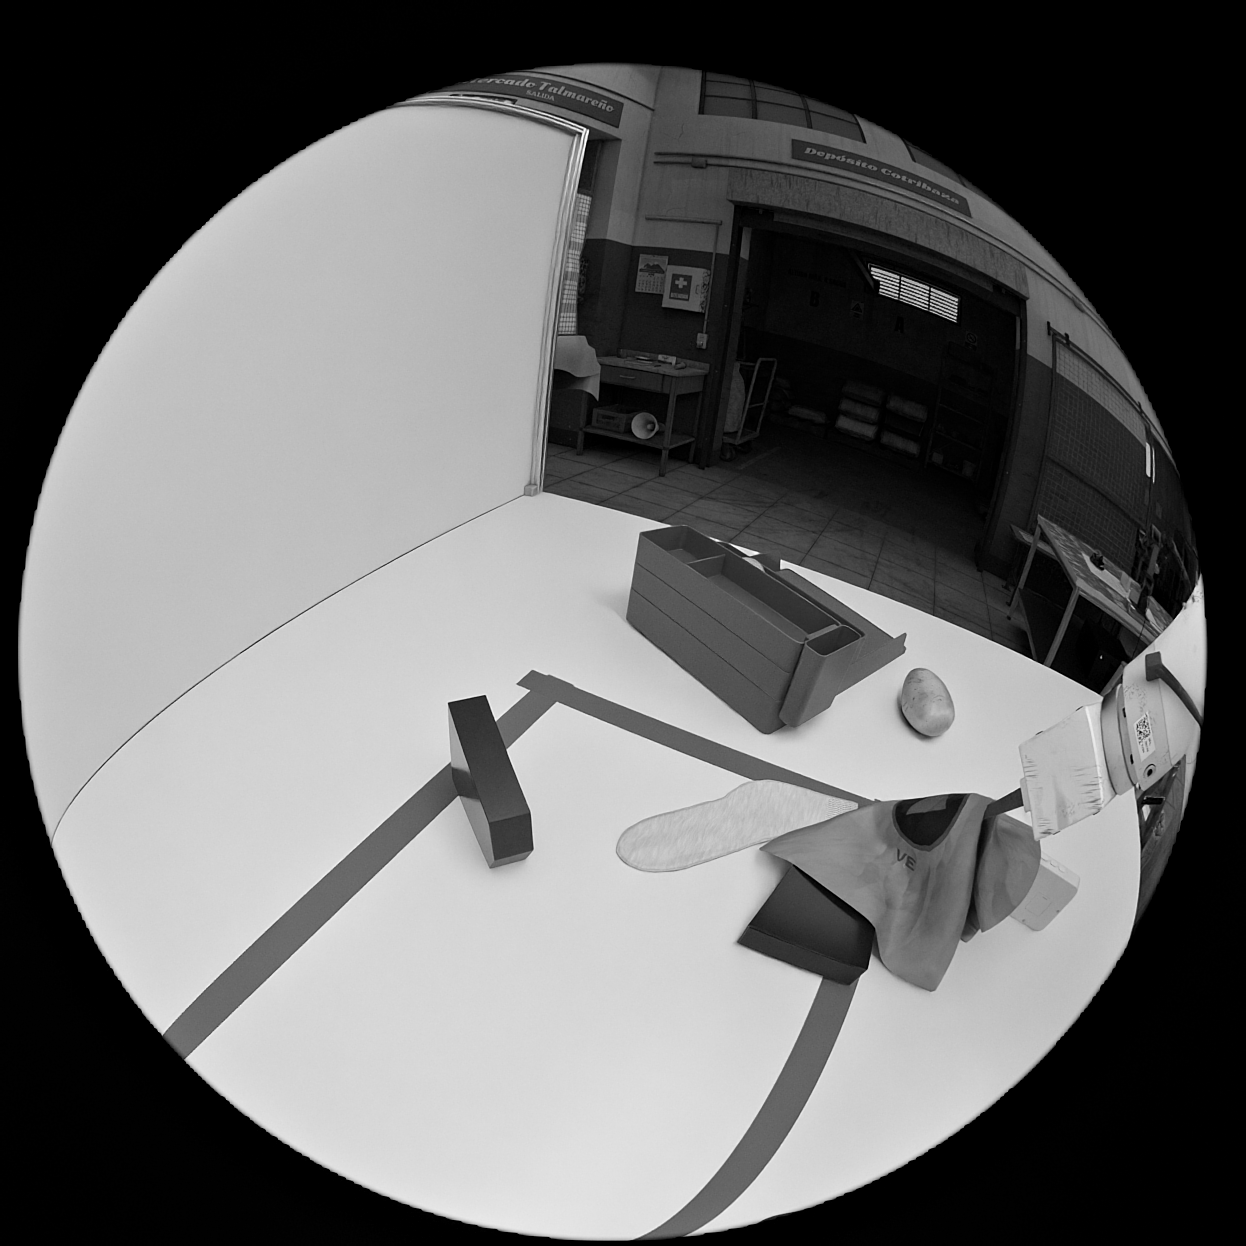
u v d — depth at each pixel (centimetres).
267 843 38.8
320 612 67.6
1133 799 48.6
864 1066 27.4
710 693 62.6
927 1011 30.8
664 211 334.5
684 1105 26.1
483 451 90.5
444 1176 17.9
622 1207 17.2
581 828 46.0
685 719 58.7
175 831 36.3
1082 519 281.0
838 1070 27.6
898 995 32.7
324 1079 22.8
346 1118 20.2
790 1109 25.1
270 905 34.0
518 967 34.7
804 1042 30.1
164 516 41.5
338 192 37.4
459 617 69.8
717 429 419.3
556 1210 16.4
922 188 206.0
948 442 633.6
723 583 65.4
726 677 60.1
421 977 32.6
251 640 59.9
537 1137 23.0
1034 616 243.9
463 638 66.2
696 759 54.0
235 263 32.1
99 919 21.8
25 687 20.9
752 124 239.2
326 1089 22.0
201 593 50.2
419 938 35.3
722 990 34.3
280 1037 24.5
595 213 325.1
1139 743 16.4
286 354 47.9
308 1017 27.0
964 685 69.4
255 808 41.4
